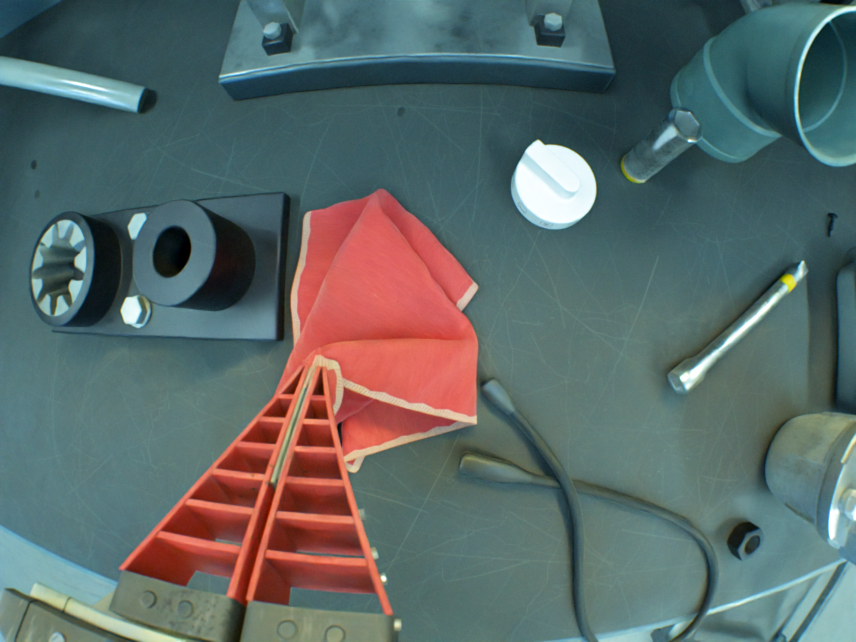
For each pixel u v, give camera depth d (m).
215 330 0.214
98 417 0.227
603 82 0.210
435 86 0.229
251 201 0.217
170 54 0.240
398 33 0.203
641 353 0.216
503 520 0.214
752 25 0.133
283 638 0.067
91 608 0.068
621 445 0.214
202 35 0.240
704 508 0.209
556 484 0.206
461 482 0.217
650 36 0.226
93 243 0.193
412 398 0.192
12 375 0.233
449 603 0.212
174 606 0.068
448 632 0.211
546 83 0.220
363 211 0.203
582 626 0.202
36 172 0.242
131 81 0.241
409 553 0.215
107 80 0.208
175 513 0.091
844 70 0.121
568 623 0.208
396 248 0.199
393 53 0.202
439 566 0.214
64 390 0.230
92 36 0.248
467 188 0.225
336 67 0.208
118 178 0.236
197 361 0.226
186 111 0.236
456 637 0.211
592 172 0.222
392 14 0.204
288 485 0.107
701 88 0.188
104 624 0.065
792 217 0.215
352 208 0.219
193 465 0.223
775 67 0.121
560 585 0.210
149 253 0.171
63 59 0.249
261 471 0.126
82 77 0.196
